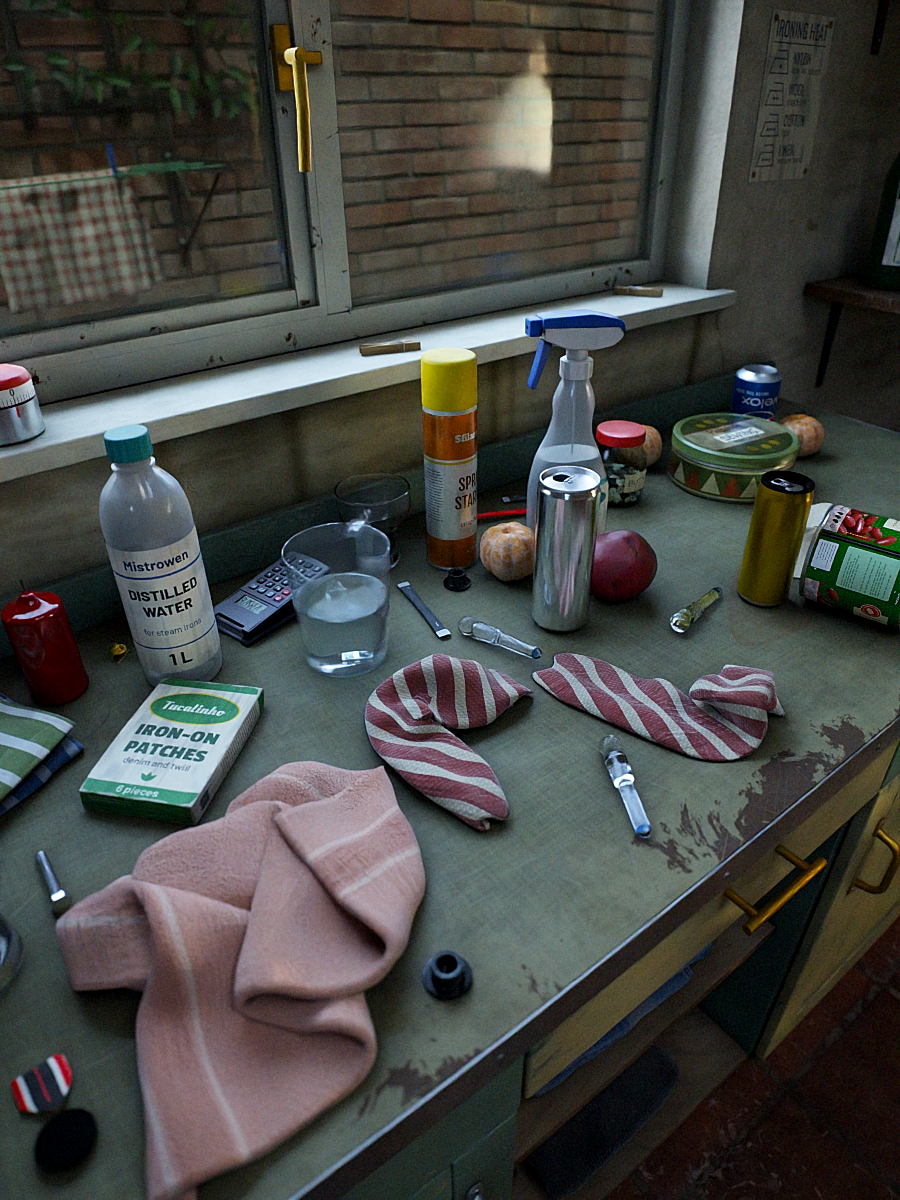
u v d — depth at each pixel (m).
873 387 1.653
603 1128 1.047
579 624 0.762
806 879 0.651
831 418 1.268
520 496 1.018
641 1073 1.102
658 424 1.212
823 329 1.431
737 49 1.017
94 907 0.455
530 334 0.755
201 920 0.448
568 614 0.750
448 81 2.438
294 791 0.554
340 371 0.848
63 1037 0.438
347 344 0.943
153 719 0.641
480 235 2.772
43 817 0.580
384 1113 0.404
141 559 0.624
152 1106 0.385
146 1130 0.383
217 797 0.596
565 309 1.080
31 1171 0.379
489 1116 0.548
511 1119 0.580
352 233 2.476
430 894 0.520
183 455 0.797
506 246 2.853
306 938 0.460
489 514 0.968
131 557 0.623
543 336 0.761
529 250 2.931
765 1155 1.143
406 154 2.469
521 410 1.056
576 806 0.582
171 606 0.654
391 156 2.437
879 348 1.596
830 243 1.326
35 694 0.682
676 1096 1.124
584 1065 0.883
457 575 0.853
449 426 0.782
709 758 0.617
